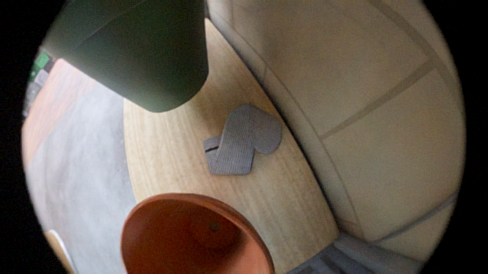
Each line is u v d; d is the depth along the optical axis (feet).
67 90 1.765
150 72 0.399
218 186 0.799
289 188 0.801
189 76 0.587
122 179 1.182
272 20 0.577
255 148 0.865
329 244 0.696
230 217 0.310
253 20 0.725
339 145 0.567
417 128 0.190
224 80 1.071
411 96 0.186
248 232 0.297
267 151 0.864
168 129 0.918
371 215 0.433
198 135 0.907
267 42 0.738
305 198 0.777
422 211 0.171
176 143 0.884
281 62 0.723
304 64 0.563
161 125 0.928
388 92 0.254
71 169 1.127
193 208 0.649
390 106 0.263
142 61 0.337
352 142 0.479
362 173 0.462
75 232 0.782
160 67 0.412
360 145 0.439
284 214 0.744
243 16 0.799
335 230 0.689
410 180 0.231
